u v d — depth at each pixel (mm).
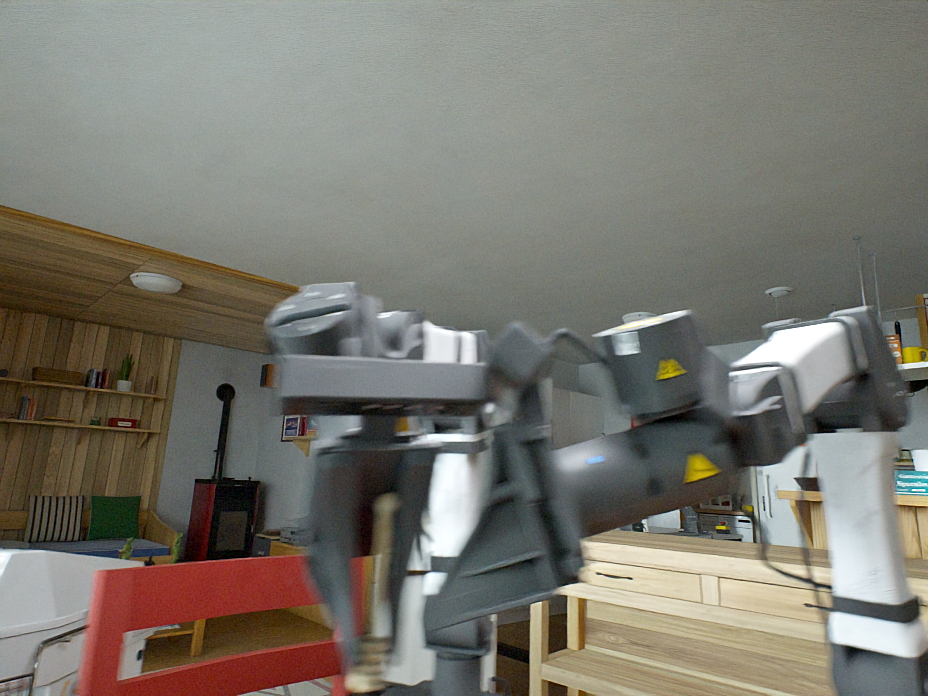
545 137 2381
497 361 346
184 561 5501
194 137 2489
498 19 1794
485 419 714
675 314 375
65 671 1243
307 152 2563
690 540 2365
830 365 518
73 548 4817
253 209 3133
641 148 2433
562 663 2191
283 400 317
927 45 1846
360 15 1801
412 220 3182
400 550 359
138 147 2587
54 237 3637
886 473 564
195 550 5662
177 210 3186
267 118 2334
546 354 342
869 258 3457
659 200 2859
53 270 4242
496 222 3165
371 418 359
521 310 4732
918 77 1983
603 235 3275
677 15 1756
